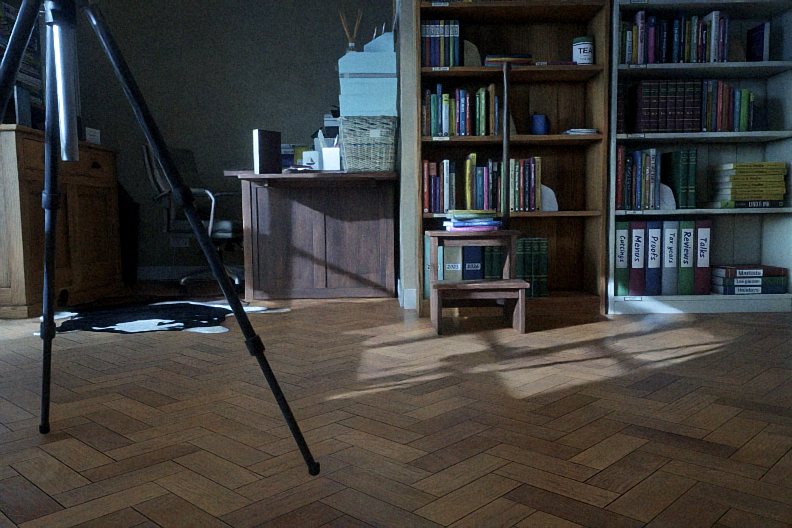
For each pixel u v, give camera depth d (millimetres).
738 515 1091
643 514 1095
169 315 3292
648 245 3178
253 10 5121
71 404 1784
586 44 3165
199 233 1193
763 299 3201
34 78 3870
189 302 3776
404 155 3396
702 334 2651
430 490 1194
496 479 1240
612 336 2629
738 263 3455
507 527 1053
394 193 5260
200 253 4195
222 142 5197
